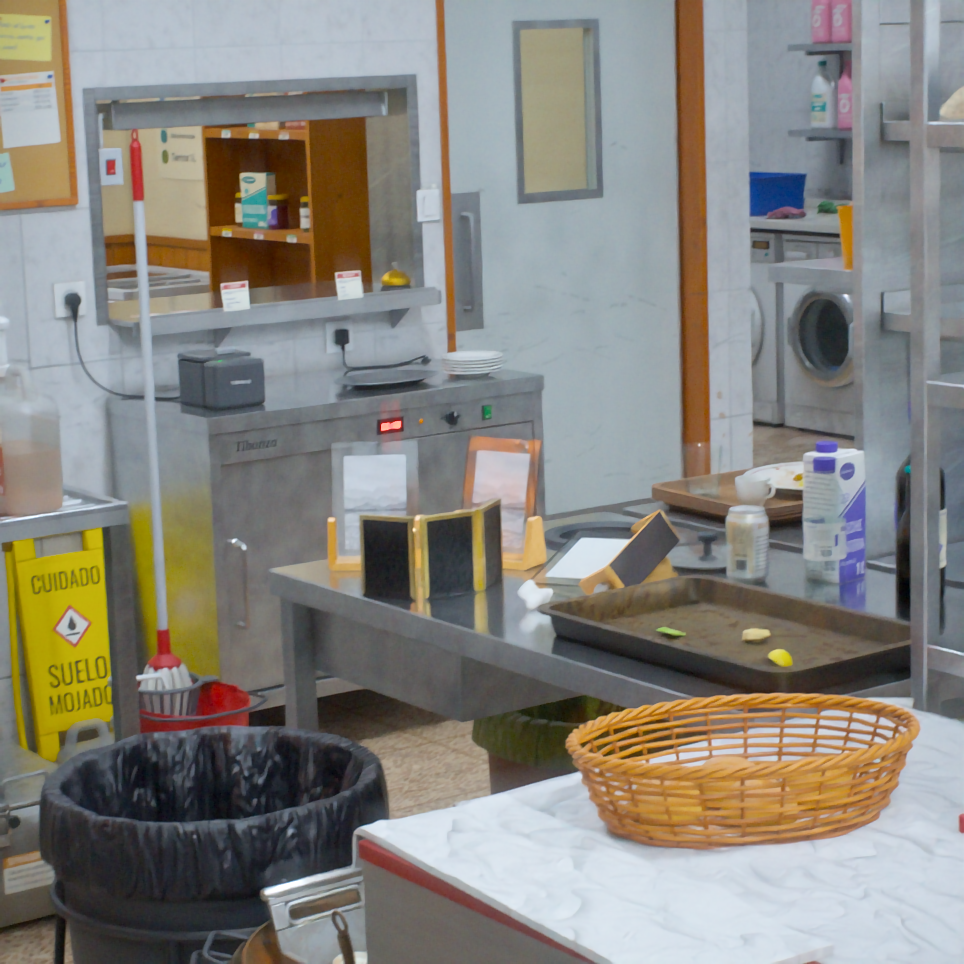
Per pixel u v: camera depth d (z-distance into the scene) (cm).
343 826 353.0
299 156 907.1
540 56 783.0
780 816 260.2
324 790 383.6
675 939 234.5
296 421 586.2
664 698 323.9
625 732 278.9
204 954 322.2
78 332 607.3
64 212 601.0
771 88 1137.3
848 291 410.4
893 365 396.9
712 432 732.1
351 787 373.3
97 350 610.9
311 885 333.7
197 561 585.6
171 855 342.9
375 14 645.6
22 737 598.5
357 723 631.6
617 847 261.0
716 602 367.9
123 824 344.6
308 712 407.8
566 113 775.8
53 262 601.0
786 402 1066.0
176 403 597.7
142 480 603.5
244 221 902.0
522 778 412.3
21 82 589.1
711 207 720.9
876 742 278.5
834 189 1112.0
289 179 915.0
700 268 721.1
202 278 971.5
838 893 247.9
